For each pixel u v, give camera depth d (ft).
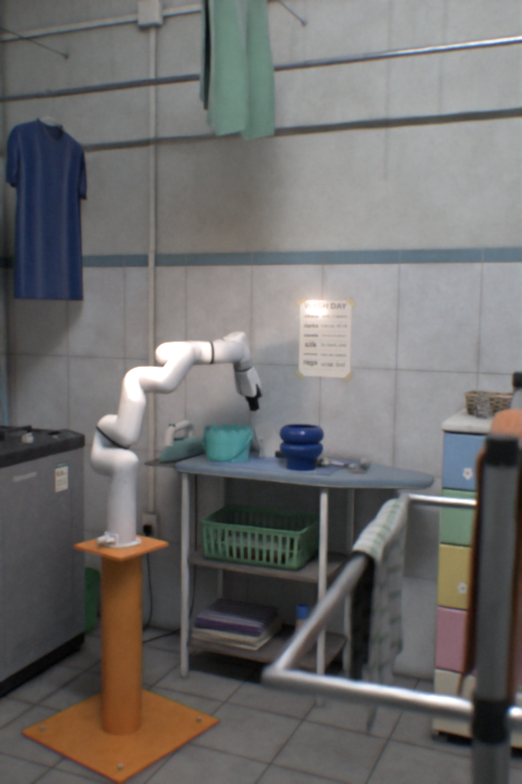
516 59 9.125
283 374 10.568
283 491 10.716
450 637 8.470
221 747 8.506
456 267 9.566
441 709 2.243
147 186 11.157
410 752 8.458
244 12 8.324
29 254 10.250
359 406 10.194
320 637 9.334
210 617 10.204
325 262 10.205
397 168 9.766
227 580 11.173
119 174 11.318
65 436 10.385
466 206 9.484
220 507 10.905
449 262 9.594
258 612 10.399
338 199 10.092
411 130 9.660
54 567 10.220
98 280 11.581
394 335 9.935
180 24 10.742
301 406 10.507
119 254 11.433
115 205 11.388
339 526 10.444
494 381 9.508
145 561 11.685
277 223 10.444
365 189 9.945
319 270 10.246
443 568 8.435
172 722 8.931
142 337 11.373
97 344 11.684
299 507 10.645
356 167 9.966
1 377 12.036
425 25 9.488
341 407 10.291
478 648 2.205
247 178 10.555
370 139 9.866
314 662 9.554
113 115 11.272
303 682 2.378
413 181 9.704
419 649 10.162
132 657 8.608
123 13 11.068
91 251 11.615
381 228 9.909
